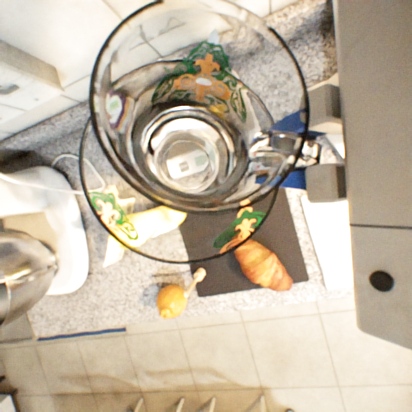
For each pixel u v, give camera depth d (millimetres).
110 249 533
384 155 67
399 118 64
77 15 291
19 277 464
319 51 432
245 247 478
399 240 66
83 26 310
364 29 69
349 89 73
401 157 64
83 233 600
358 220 74
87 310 647
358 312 76
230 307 538
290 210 476
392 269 68
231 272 524
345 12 72
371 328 74
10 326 734
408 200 64
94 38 335
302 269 484
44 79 343
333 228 459
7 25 278
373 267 72
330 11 390
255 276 463
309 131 101
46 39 313
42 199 579
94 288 632
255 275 463
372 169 70
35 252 517
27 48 319
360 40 70
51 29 300
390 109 65
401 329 68
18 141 549
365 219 73
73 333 1828
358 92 71
